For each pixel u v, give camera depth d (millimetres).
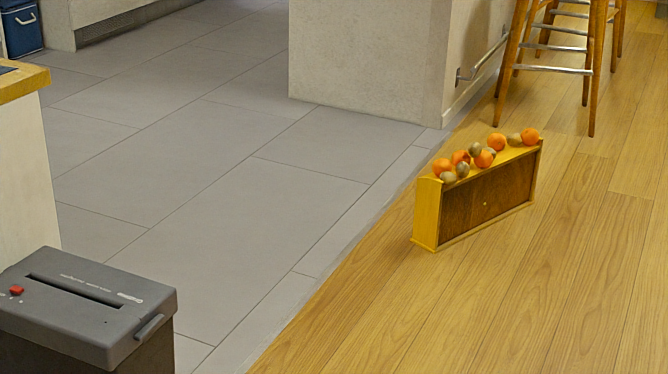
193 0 4829
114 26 4220
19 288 1502
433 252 2396
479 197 2478
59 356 1452
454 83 3296
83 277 1555
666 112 3490
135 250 2365
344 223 2544
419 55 3150
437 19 3054
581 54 4193
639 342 2049
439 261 2362
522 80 3803
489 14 3580
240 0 4960
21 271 1567
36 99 1580
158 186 2730
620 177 2902
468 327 2083
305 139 3116
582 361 1975
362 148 3058
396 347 2001
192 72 3761
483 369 1937
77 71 3725
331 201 2672
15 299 1485
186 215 2559
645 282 2297
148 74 3718
